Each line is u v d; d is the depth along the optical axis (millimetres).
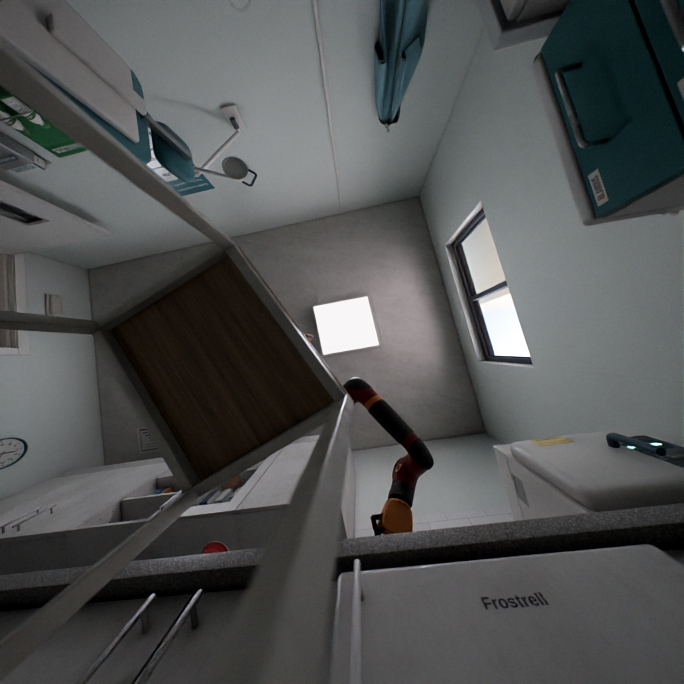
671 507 404
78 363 2303
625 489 467
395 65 1139
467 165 1442
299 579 82
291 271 2338
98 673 335
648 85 295
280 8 926
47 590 467
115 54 735
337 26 1005
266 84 1168
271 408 431
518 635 273
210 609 399
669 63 275
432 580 351
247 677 57
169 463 415
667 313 684
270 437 426
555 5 411
